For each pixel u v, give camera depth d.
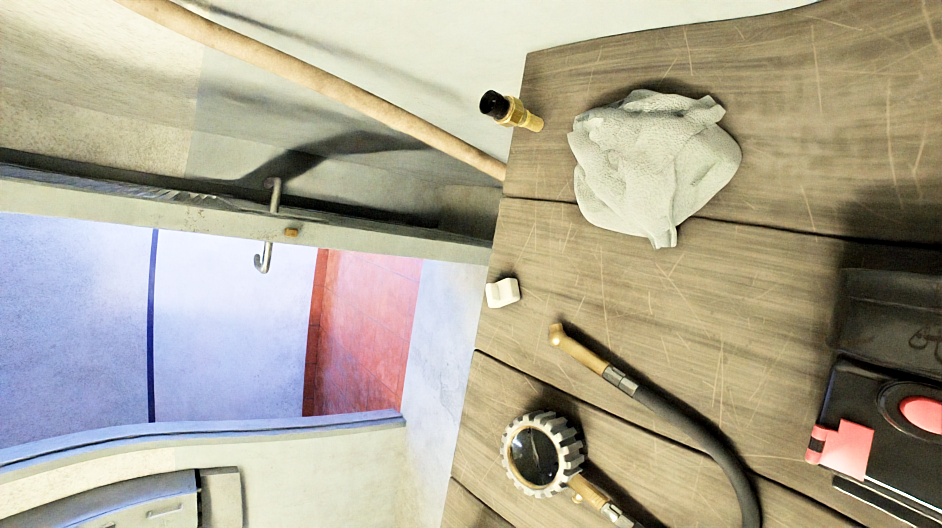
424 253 0.789
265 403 2.953
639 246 0.289
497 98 0.326
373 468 2.016
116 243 2.086
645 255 0.285
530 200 0.376
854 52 0.180
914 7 0.168
